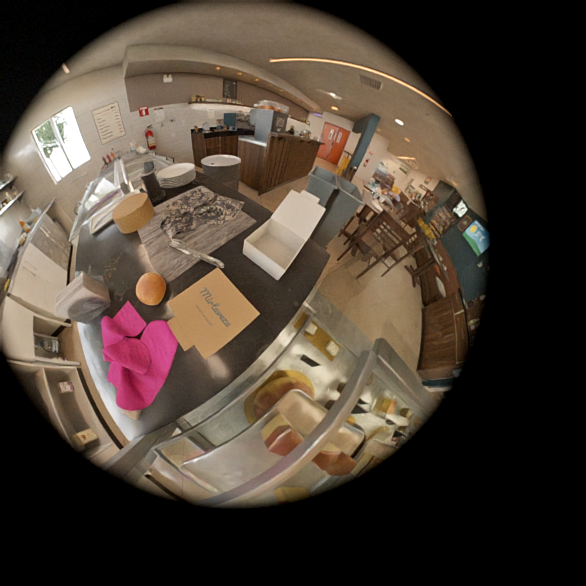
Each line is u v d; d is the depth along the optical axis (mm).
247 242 307
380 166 3436
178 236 377
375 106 925
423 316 738
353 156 2819
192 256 339
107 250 334
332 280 1284
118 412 87
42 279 475
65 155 741
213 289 234
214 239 376
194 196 489
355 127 2894
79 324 181
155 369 174
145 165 394
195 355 207
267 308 272
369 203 1053
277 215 358
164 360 190
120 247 345
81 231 386
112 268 299
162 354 197
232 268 327
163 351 201
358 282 1264
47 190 714
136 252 338
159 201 494
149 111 1380
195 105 1839
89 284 187
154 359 187
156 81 955
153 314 245
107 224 411
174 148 2366
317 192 953
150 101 1229
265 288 300
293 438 62
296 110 3550
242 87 1950
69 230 1452
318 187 917
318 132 4610
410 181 3352
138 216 363
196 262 329
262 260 307
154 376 160
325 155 5344
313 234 1334
